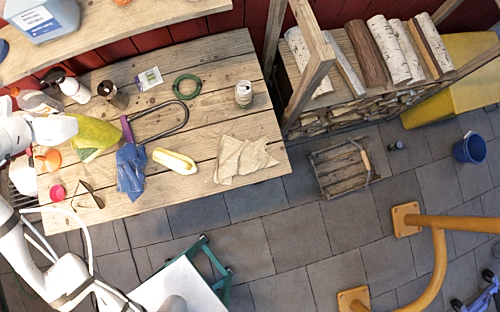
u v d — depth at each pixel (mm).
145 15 606
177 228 1777
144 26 602
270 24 963
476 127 1950
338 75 1111
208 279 1735
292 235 1791
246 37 1037
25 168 1177
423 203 1846
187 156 964
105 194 936
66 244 1731
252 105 997
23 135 450
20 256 389
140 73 1005
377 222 1817
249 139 978
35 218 1607
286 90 1247
